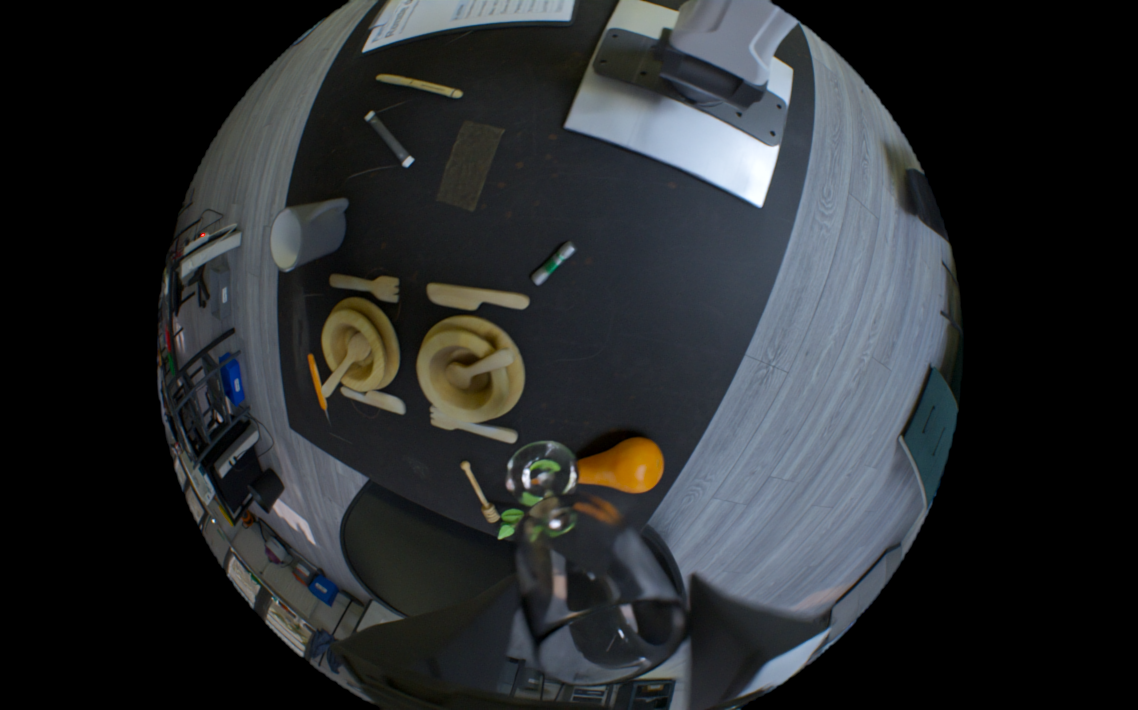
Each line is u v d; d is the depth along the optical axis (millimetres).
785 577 1557
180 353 2141
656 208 360
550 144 352
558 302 415
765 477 1305
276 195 1205
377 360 444
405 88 341
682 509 1423
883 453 1163
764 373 1155
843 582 1598
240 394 1722
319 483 1866
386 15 274
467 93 339
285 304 488
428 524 840
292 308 488
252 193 1219
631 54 275
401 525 814
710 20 109
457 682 56
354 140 374
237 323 1548
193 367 2025
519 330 434
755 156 303
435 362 437
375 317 448
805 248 976
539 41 302
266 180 1182
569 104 331
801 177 310
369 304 443
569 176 362
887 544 1409
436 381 446
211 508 2147
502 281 416
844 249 937
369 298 454
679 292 388
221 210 1294
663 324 404
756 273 363
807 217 937
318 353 507
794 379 1140
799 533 1404
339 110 357
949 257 650
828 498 1301
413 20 288
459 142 364
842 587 1633
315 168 395
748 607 69
